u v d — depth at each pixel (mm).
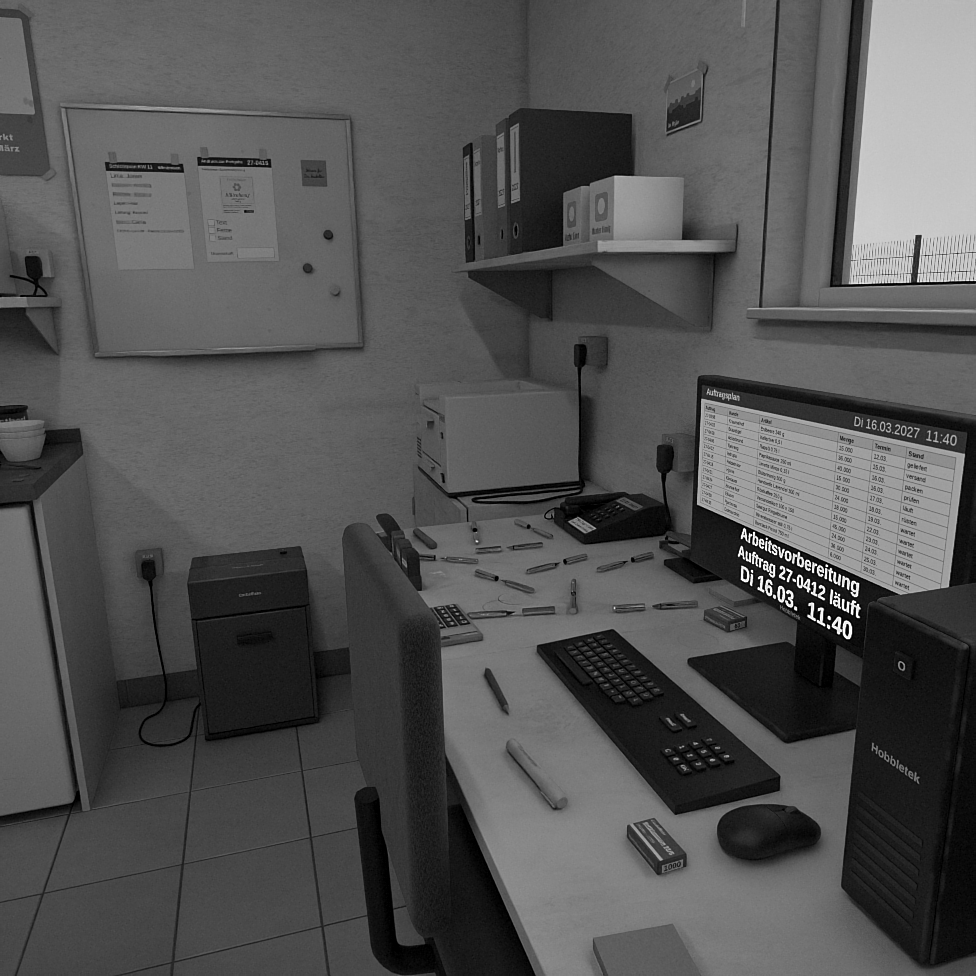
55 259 2280
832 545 1017
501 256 2022
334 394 2597
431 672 805
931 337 1140
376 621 914
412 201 2536
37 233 2253
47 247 2268
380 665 917
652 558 1717
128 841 1966
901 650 653
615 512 1869
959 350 1097
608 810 883
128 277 2330
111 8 2188
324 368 2569
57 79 2187
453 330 2667
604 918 731
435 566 1696
